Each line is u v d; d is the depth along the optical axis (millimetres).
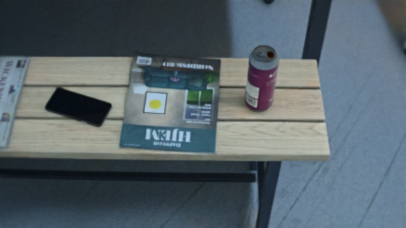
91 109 1485
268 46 1401
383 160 1968
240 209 1855
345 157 1973
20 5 2385
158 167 1940
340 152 1985
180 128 1459
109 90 1534
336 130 2038
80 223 1814
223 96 1528
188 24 2324
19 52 2229
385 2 2432
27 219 1816
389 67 2215
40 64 1584
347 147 1997
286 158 1440
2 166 1928
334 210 1855
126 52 2233
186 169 1938
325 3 1499
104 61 1592
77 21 2329
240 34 2297
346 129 2041
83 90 1533
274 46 2264
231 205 1863
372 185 1910
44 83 1545
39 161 1944
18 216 1821
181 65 1576
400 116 2079
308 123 1483
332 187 1905
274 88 1458
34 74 1563
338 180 1921
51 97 1506
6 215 1821
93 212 1838
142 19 2338
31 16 2346
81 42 2262
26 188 1882
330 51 2255
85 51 2234
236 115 1493
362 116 2076
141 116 1477
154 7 2379
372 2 2429
